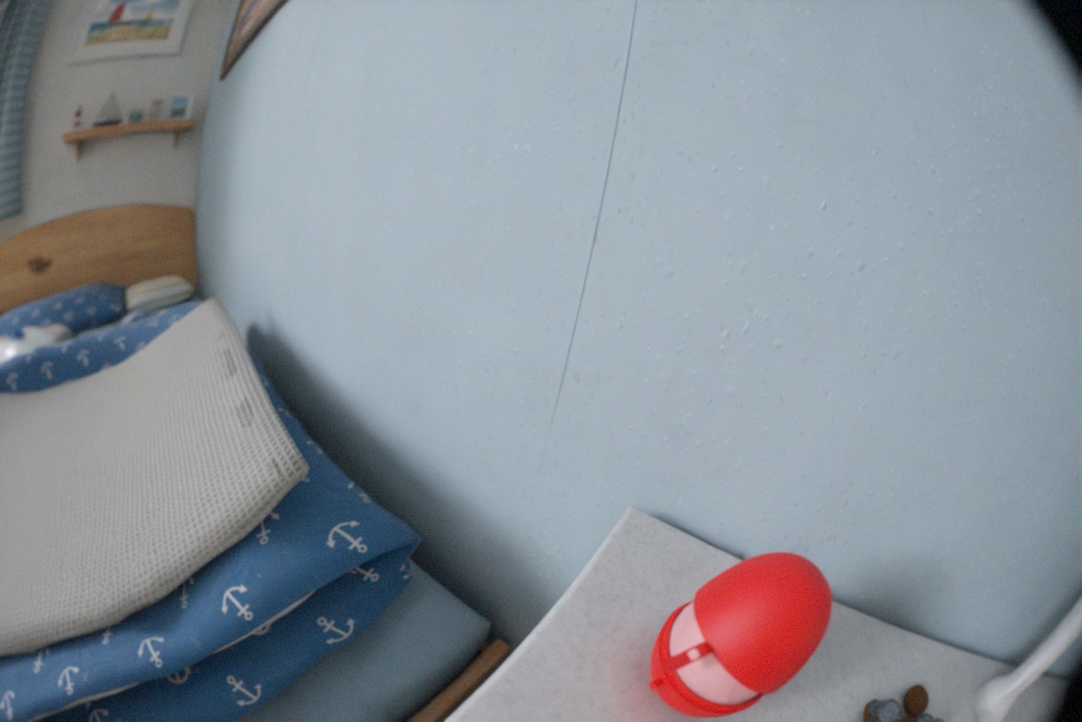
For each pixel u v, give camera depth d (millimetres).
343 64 337
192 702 135
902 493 137
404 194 323
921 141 86
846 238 137
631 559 197
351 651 283
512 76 224
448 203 293
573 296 249
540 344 276
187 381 427
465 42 235
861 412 151
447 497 403
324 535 291
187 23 660
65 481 237
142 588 177
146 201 992
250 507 262
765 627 87
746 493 206
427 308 341
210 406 382
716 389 206
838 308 150
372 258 377
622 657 138
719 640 95
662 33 154
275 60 467
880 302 133
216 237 925
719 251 184
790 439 183
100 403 384
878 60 82
